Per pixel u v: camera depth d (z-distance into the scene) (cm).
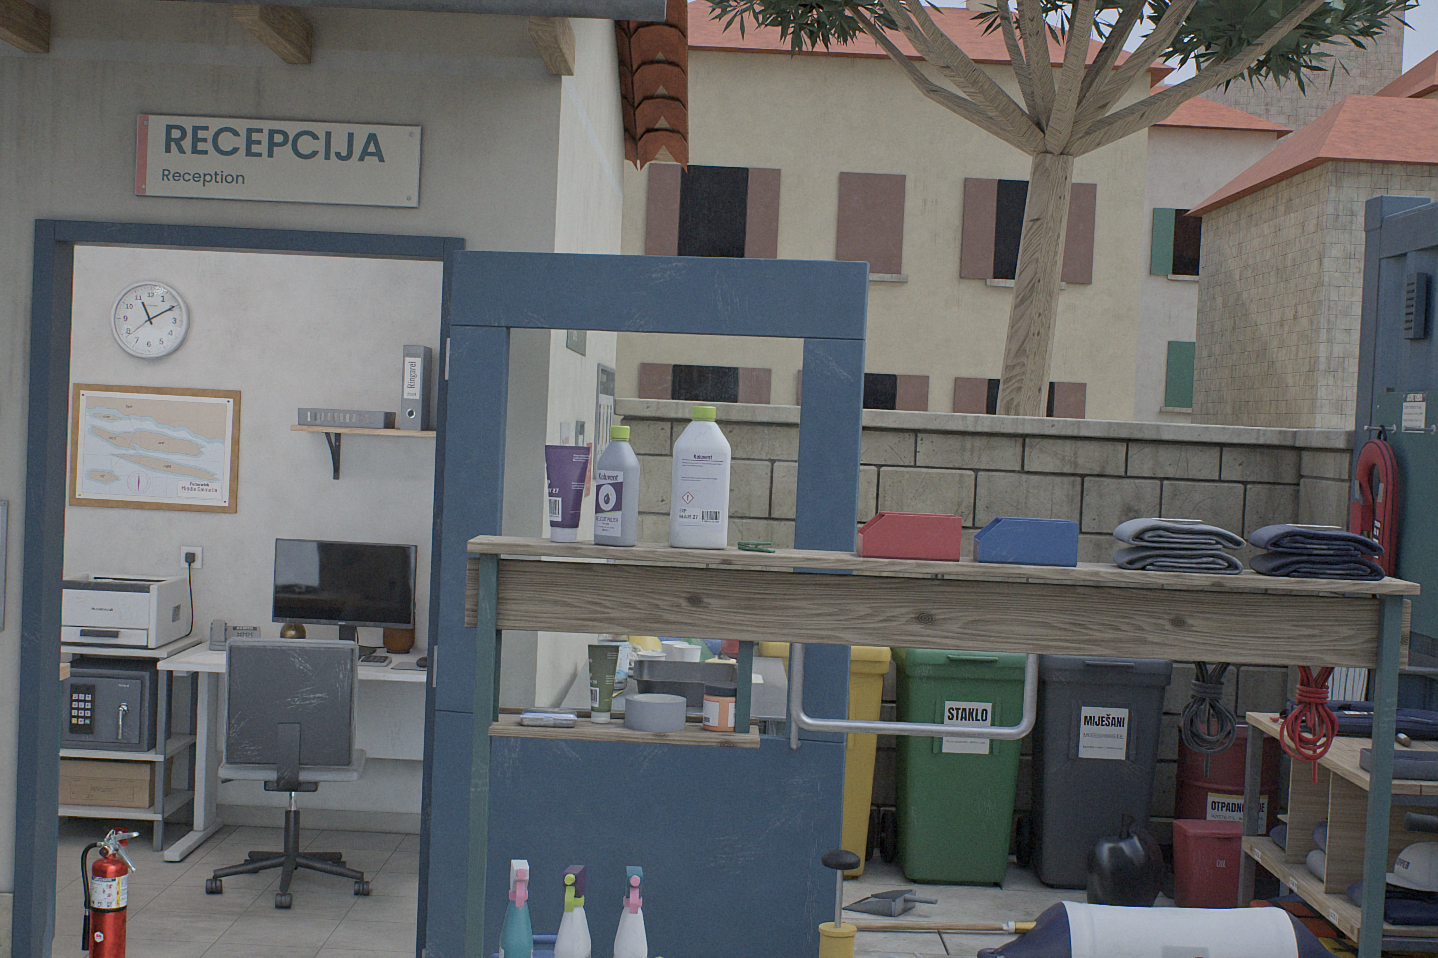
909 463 753.6
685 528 322.6
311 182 467.0
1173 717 757.3
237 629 728.9
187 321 737.2
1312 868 535.0
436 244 466.2
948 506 753.4
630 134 747.2
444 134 467.9
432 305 740.6
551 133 467.8
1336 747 528.1
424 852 471.6
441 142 467.9
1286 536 320.4
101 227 466.1
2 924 472.6
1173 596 323.0
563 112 475.8
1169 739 757.5
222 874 642.7
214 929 599.6
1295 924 334.6
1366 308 683.8
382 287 740.4
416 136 466.6
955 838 700.0
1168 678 692.8
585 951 326.6
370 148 466.7
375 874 680.0
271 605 744.8
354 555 717.0
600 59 594.9
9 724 473.1
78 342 741.2
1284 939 331.4
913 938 628.1
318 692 625.5
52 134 467.9
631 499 319.3
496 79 467.4
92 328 741.0
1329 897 511.7
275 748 626.0
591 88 563.7
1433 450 602.1
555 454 324.8
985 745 696.5
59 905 618.5
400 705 728.7
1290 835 551.2
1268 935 332.0
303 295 740.5
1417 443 616.4
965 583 322.9
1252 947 330.5
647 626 323.2
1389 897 494.5
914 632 323.2
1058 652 323.3
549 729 320.8
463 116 467.7
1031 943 335.1
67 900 625.1
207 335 741.0
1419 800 476.2
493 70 467.3
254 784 747.3
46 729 476.4
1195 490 753.7
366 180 467.0
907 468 753.7
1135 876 661.8
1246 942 330.9
